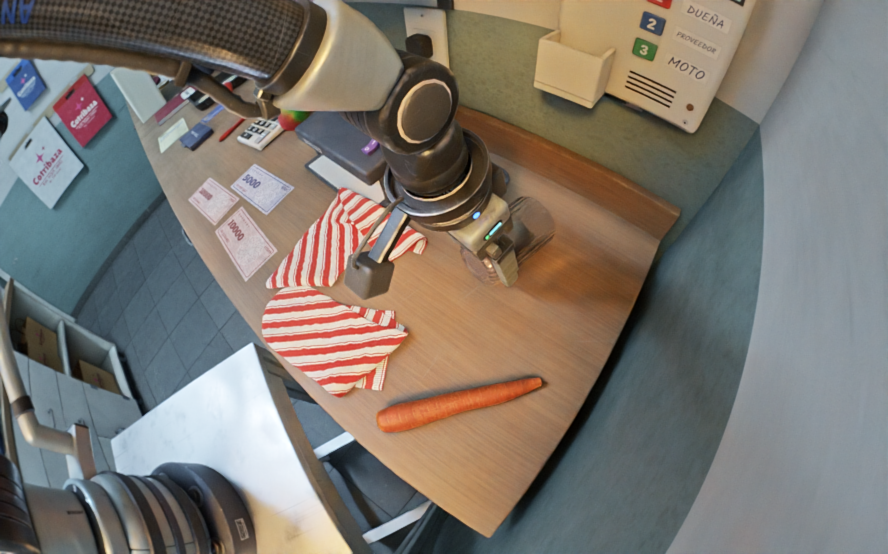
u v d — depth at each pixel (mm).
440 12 341
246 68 72
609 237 417
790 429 66
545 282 386
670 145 316
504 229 246
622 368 330
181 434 289
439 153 154
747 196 203
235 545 200
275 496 267
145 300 1373
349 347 342
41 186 746
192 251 1533
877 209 53
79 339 879
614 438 224
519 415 313
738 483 75
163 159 582
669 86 236
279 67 78
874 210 55
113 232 1466
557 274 391
